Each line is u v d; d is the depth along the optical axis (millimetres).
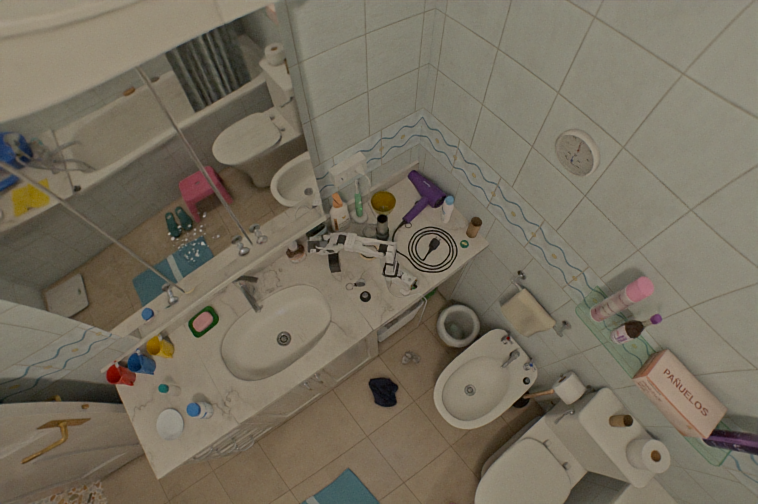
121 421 1251
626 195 786
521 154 1022
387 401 2001
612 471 1235
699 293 741
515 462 1472
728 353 754
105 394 1318
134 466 1790
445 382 1679
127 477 1764
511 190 1162
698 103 544
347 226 1471
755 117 497
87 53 381
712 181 593
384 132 1264
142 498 1724
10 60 351
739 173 551
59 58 369
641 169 712
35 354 911
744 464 906
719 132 542
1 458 965
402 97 1168
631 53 587
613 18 576
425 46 1030
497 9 767
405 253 1449
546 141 910
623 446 1178
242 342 1436
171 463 1105
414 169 1582
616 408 1237
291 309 1508
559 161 886
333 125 1072
